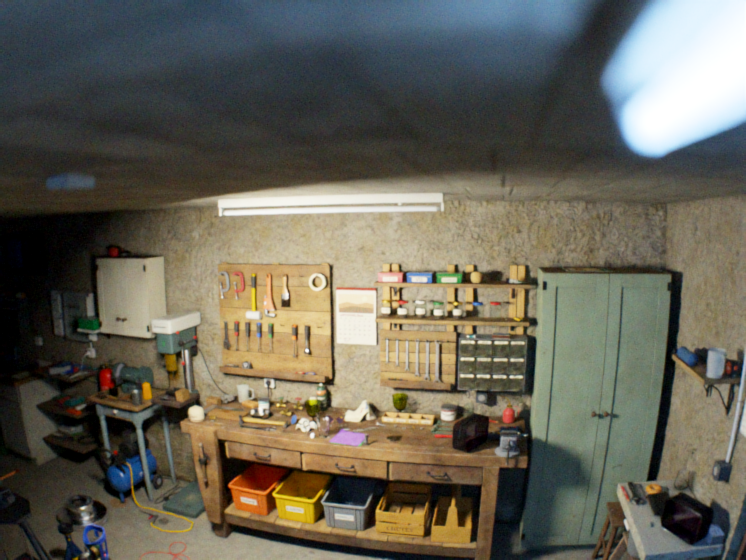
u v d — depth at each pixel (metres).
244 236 3.678
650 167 1.165
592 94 0.529
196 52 0.394
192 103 0.573
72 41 0.322
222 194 2.345
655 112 0.280
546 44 0.381
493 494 2.731
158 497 3.672
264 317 3.630
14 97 0.435
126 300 3.693
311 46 0.401
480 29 0.359
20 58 0.331
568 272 2.825
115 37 0.332
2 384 3.786
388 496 3.332
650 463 2.972
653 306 2.695
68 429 4.081
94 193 1.849
